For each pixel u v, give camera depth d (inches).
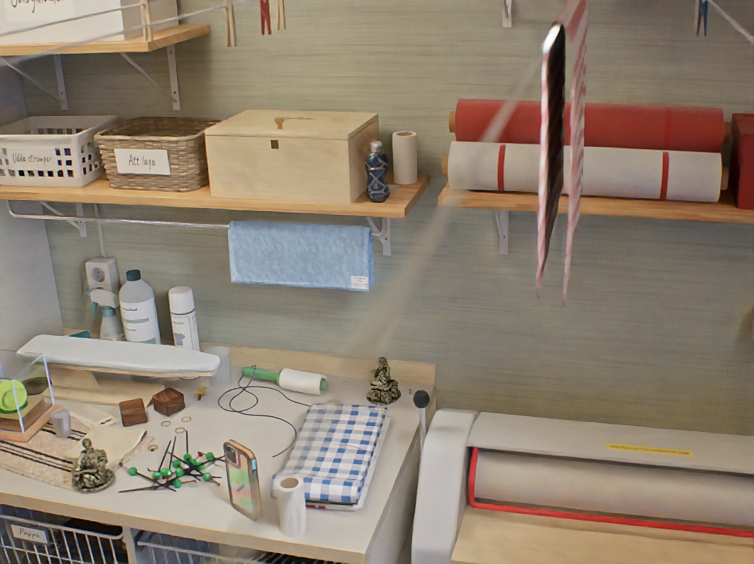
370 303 80.52
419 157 74.16
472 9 68.45
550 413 80.17
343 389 8.89
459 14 68.85
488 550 62.58
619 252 72.89
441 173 74.21
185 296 80.28
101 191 72.97
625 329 75.31
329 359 82.95
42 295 86.49
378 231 74.06
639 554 61.36
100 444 72.56
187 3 74.01
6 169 74.96
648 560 60.71
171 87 77.03
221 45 74.71
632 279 73.48
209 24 73.97
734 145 64.87
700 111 62.55
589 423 69.83
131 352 78.71
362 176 69.49
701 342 74.00
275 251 70.80
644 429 68.43
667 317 73.94
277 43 73.44
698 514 62.36
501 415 71.43
